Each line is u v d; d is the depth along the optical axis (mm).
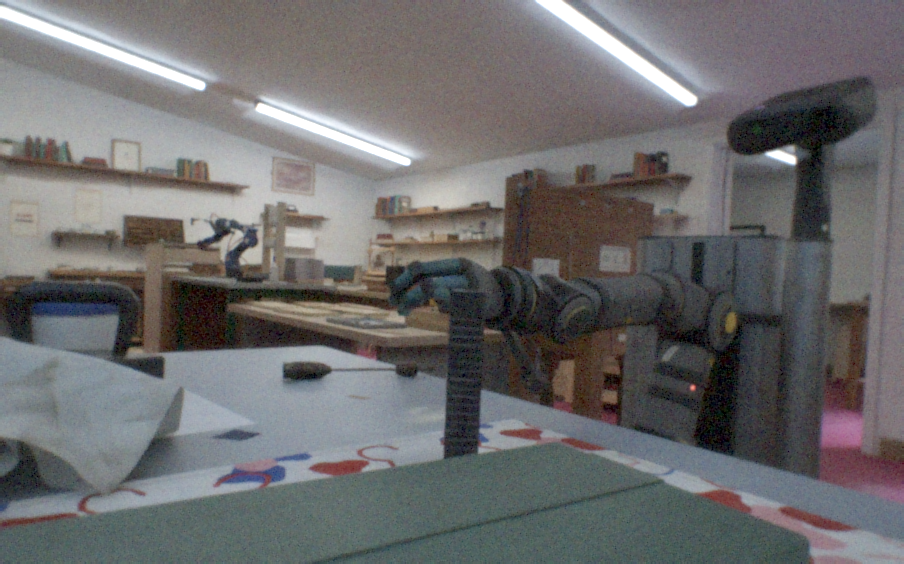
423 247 7143
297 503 173
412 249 7324
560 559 146
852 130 664
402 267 4070
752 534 165
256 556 139
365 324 2192
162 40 4532
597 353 1861
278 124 6187
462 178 6587
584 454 231
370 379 739
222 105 5863
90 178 6020
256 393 631
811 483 416
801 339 749
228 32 4206
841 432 4063
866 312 4773
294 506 169
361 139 6236
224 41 4367
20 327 597
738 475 426
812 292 743
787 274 767
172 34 4394
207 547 143
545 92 4339
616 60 3702
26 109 5668
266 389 653
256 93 5362
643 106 4304
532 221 2187
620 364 2822
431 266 488
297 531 153
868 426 3539
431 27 3669
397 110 5207
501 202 6087
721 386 883
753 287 860
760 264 855
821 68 3409
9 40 5054
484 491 187
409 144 6136
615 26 3324
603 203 2440
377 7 3538
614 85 4047
